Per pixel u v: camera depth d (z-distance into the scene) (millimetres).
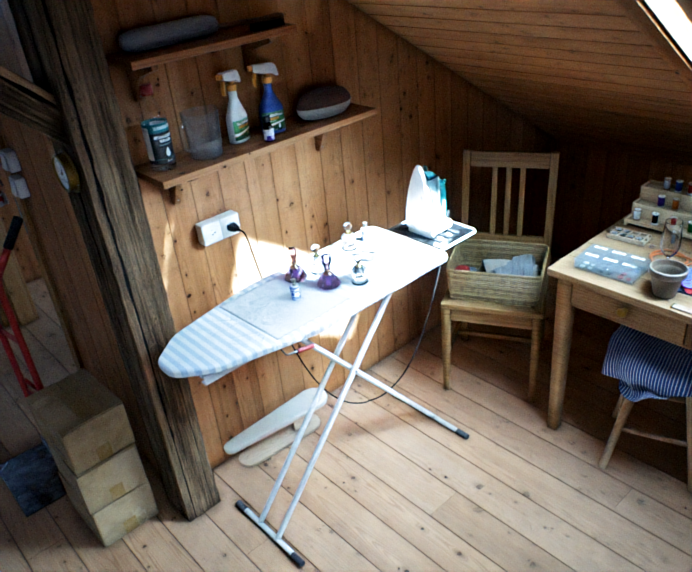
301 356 2832
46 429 2278
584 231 3739
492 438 2702
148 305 2038
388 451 2692
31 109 1675
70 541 2443
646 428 2673
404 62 2664
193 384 2485
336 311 1990
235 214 2301
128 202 1886
